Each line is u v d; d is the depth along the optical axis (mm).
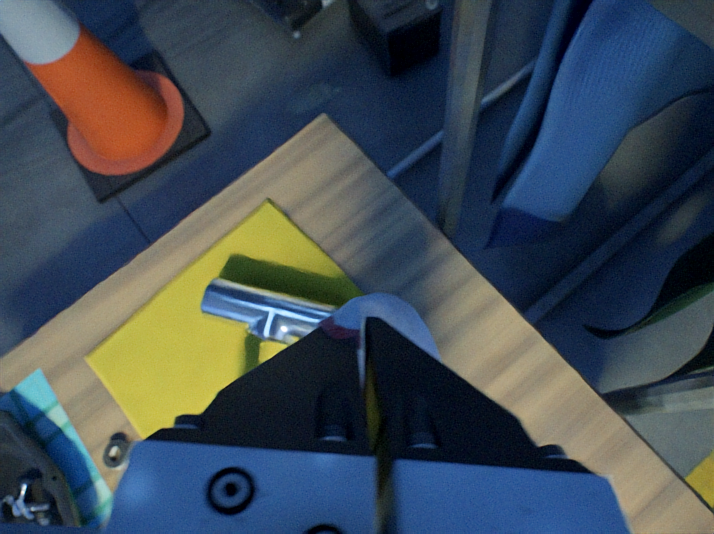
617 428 546
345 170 671
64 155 1475
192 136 1426
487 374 576
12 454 598
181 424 96
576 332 1186
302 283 627
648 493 525
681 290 866
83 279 1350
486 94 1401
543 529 88
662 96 1040
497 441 106
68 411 610
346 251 637
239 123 1450
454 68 431
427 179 1341
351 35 1506
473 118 492
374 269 626
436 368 131
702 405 471
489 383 573
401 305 219
